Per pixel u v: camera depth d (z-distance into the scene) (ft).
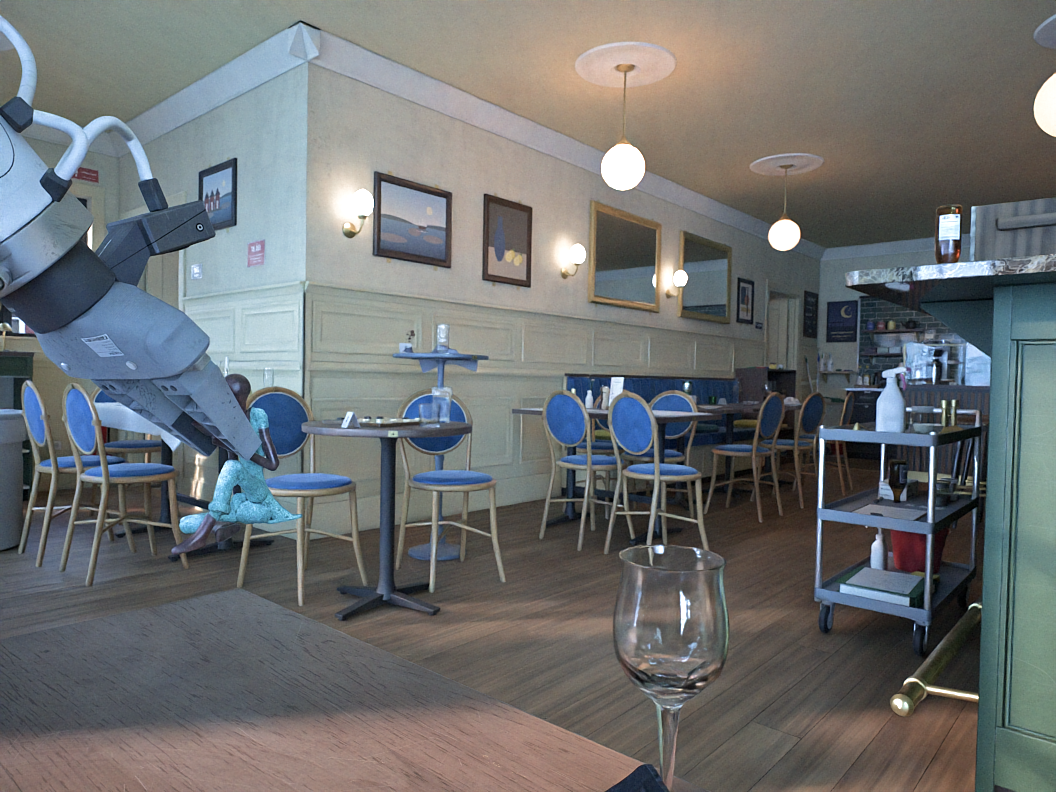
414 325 14.934
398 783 1.115
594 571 11.407
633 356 21.236
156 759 1.170
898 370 8.359
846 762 5.786
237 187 14.672
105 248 1.343
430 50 13.381
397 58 13.746
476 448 16.434
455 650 7.994
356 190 13.766
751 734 6.216
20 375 16.214
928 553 7.959
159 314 1.239
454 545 12.492
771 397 15.931
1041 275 4.243
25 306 1.198
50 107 16.684
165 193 17.022
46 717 1.304
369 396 14.127
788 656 8.013
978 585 11.045
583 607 9.591
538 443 18.086
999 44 12.704
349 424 9.068
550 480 13.726
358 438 13.986
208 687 1.442
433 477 10.515
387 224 14.301
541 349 18.053
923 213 25.211
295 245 13.219
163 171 17.089
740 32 12.457
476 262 16.243
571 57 13.555
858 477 23.705
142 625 1.786
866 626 9.063
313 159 13.050
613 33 12.584
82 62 14.207
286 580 10.572
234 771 1.140
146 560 11.532
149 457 15.651
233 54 13.715
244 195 14.480
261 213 14.035
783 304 31.092
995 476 4.715
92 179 18.500
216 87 14.785
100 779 1.110
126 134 1.314
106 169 18.745
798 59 13.449
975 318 5.479
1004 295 4.675
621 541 13.575
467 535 13.826
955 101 15.277
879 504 9.538
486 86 14.982
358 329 13.902
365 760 1.180
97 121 1.207
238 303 14.636
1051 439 4.542
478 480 10.513
